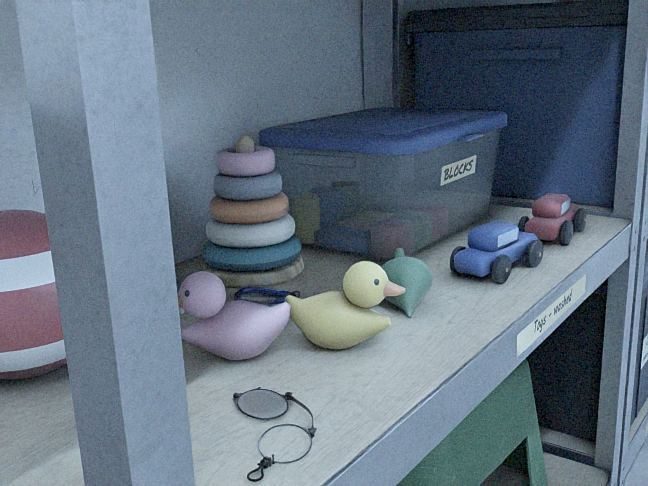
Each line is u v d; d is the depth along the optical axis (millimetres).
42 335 555
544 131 1128
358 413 534
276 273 811
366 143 832
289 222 829
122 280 295
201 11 900
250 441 502
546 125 1124
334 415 532
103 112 277
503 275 788
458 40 1174
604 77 1057
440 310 724
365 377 589
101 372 307
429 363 610
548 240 914
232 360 629
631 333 1099
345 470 467
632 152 1014
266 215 802
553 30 1083
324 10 1101
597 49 1053
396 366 607
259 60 998
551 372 1242
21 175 734
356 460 477
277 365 617
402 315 715
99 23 270
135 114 289
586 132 1091
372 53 1211
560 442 1233
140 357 309
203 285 598
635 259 1045
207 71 922
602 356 1112
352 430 511
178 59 881
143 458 318
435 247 934
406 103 1336
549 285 782
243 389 577
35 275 548
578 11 1052
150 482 323
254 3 975
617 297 1076
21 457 493
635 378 1243
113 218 287
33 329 549
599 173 1094
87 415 322
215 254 812
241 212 796
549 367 1242
